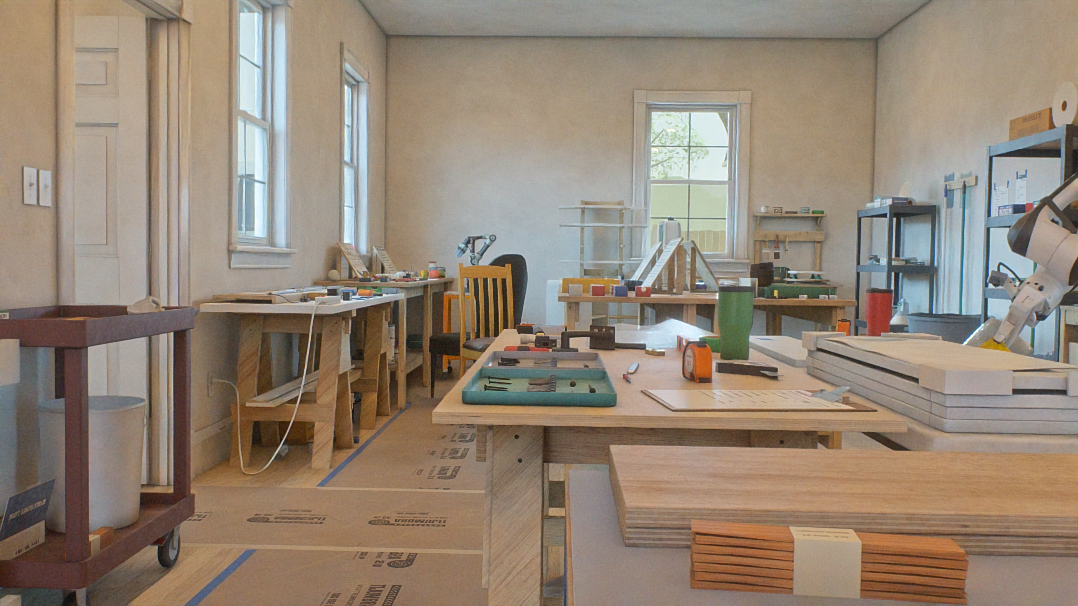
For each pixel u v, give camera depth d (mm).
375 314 5970
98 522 2870
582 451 1767
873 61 9023
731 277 8583
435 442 5400
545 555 2685
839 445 4272
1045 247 2192
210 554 3285
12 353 2394
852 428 1405
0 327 2439
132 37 4172
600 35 9044
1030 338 5874
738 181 9094
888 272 7488
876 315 3085
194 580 3016
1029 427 1403
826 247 9103
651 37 9079
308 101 6394
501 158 9168
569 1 7895
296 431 5258
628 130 9120
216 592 2910
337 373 4798
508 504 1691
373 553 3322
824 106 9053
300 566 3169
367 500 4061
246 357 4822
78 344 2436
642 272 5626
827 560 745
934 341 2029
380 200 8993
